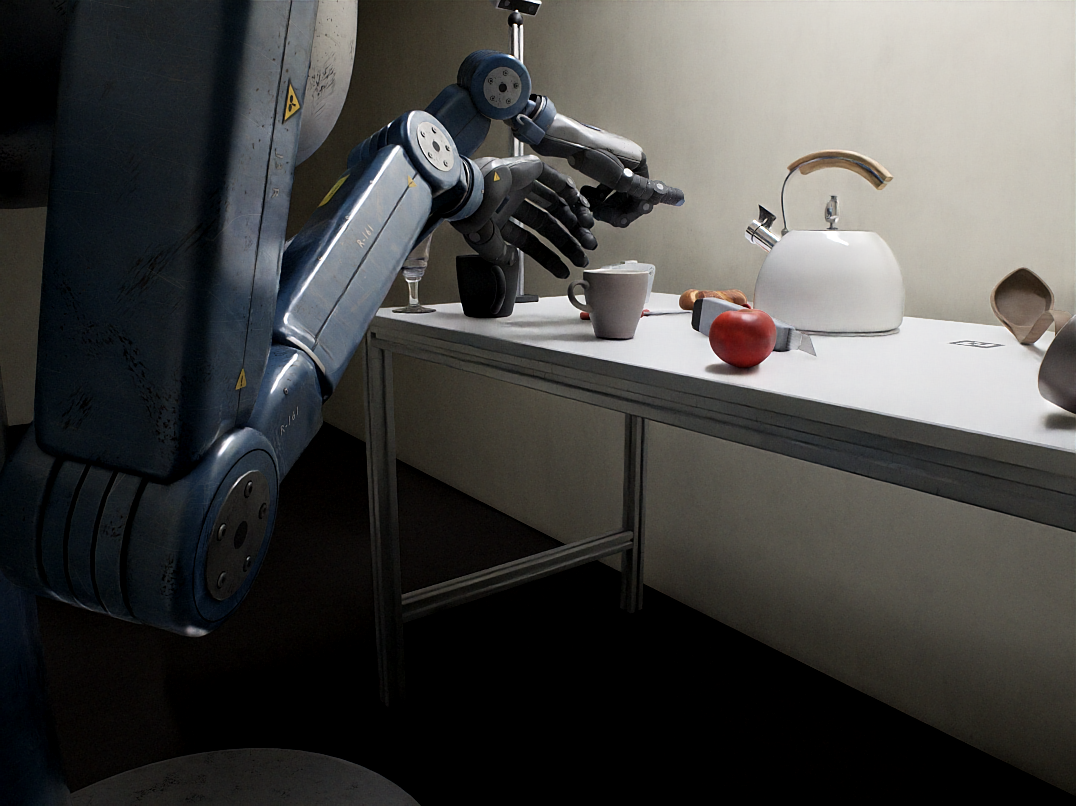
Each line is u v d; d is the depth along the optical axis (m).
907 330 1.064
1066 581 1.182
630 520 1.749
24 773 0.465
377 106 2.838
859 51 1.348
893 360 0.816
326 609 1.857
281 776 0.869
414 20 2.554
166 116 0.327
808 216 1.476
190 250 0.339
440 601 1.465
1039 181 1.145
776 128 1.507
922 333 1.034
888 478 0.594
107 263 0.343
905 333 1.033
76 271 0.345
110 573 0.361
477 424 2.545
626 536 1.734
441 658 1.647
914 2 1.258
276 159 0.378
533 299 1.441
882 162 1.343
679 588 1.885
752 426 0.702
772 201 1.537
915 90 1.279
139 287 0.343
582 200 0.929
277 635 1.733
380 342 1.253
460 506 2.558
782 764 1.310
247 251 0.370
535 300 1.444
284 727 1.407
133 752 1.325
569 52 1.961
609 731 1.405
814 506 1.547
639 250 1.853
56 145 0.336
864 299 0.983
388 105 2.769
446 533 2.331
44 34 0.362
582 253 0.964
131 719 1.417
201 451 0.369
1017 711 1.264
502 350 0.967
